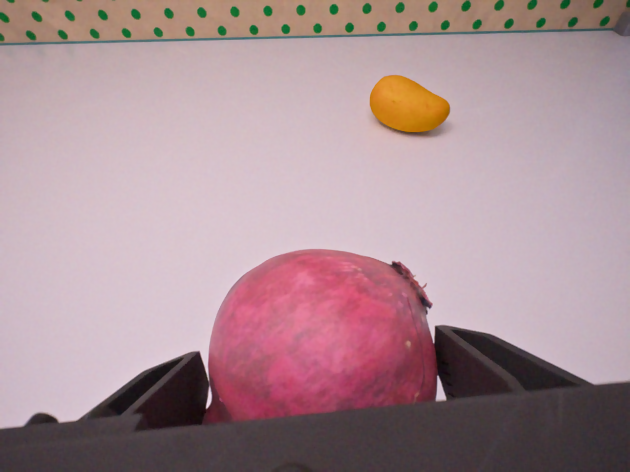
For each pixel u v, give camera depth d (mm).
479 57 651
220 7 695
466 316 281
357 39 729
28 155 452
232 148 455
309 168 422
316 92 563
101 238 348
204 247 337
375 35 739
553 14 715
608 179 398
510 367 86
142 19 709
